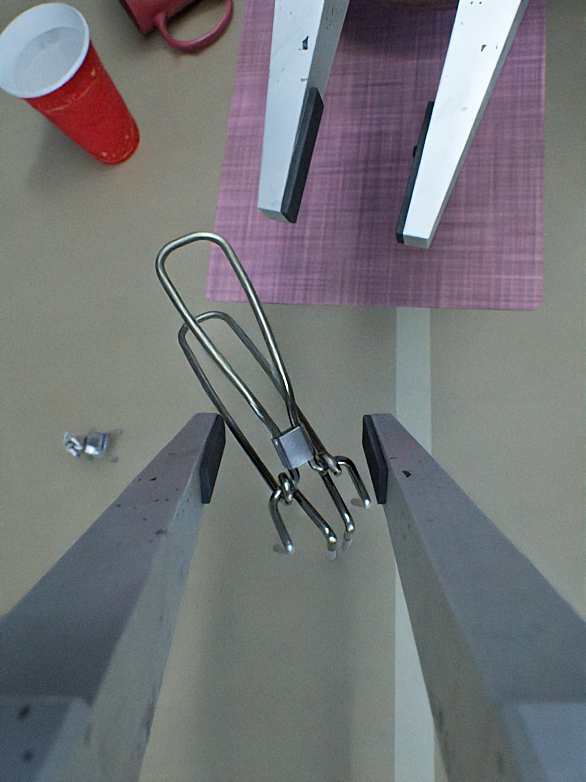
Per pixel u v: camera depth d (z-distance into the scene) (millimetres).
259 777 362
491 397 384
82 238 483
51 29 417
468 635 69
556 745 51
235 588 392
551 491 363
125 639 70
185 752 375
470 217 413
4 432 457
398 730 351
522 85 428
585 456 364
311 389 412
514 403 380
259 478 405
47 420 451
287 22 132
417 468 119
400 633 363
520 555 87
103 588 78
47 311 474
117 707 67
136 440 432
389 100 448
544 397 377
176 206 471
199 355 436
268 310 433
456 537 92
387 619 367
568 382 376
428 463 121
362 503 144
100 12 537
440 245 413
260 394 419
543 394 378
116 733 67
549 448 369
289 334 425
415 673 356
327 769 355
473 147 425
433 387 394
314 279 428
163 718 382
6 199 510
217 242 141
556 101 422
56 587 79
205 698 380
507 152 418
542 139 415
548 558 355
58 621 72
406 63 453
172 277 457
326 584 380
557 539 357
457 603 75
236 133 472
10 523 438
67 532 427
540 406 376
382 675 360
